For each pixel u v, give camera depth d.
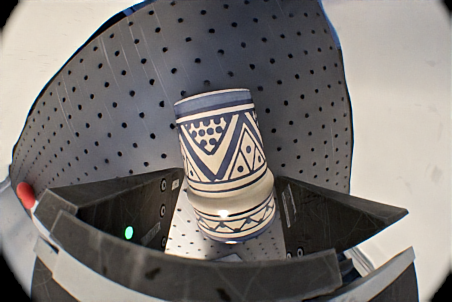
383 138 0.139
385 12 0.057
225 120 0.089
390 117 0.118
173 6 0.106
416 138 0.083
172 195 0.090
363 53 0.119
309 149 0.187
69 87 0.103
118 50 0.109
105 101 0.122
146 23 0.107
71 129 0.118
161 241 0.066
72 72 0.099
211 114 0.088
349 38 0.128
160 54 0.121
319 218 0.055
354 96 0.167
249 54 0.137
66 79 0.098
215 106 0.087
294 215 0.078
